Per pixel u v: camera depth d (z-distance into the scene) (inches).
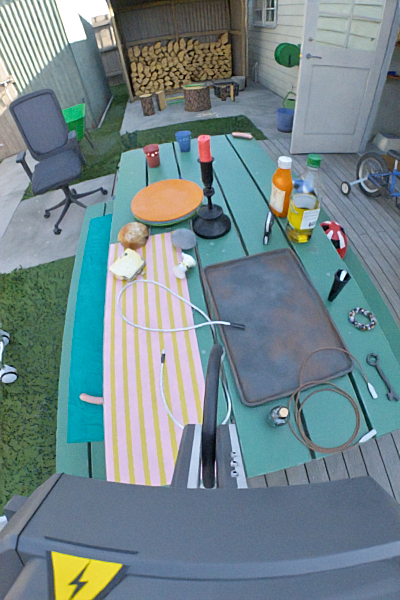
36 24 86.98
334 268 28.44
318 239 31.18
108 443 20.01
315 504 2.04
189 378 22.90
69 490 2.16
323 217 50.29
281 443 19.10
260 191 38.44
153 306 27.51
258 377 22.39
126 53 164.31
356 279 41.04
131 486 2.33
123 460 19.17
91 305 42.47
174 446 19.67
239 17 137.35
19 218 91.77
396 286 59.11
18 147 136.41
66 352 37.87
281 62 113.75
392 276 60.95
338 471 38.69
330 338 23.72
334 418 19.66
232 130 117.50
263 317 25.68
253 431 19.89
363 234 70.19
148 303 27.78
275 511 2.01
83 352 37.65
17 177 116.58
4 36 86.76
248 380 22.32
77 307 42.49
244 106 140.92
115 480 18.25
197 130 120.15
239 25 142.20
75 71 111.40
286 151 101.27
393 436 40.40
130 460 19.16
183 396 22.02
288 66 115.75
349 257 43.84
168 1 137.88
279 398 21.21
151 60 166.95
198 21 154.31
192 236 31.60
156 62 164.26
